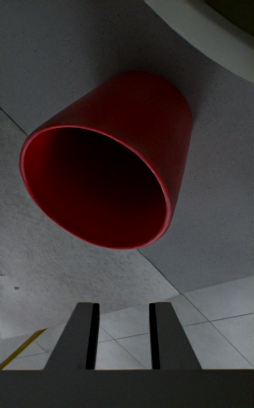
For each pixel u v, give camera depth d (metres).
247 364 2.335
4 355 3.454
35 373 0.103
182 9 0.185
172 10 0.188
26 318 0.712
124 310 2.443
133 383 0.100
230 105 0.354
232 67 0.195
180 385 0.100
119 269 0.542
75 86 0.397
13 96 0.431
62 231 0.536
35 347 3.158
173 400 0.096
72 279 0.593
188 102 0.366
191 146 0.392
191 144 0.391
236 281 1.970
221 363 2.419
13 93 0.429
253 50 0.184
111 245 0.356
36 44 0.385
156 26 0.336
